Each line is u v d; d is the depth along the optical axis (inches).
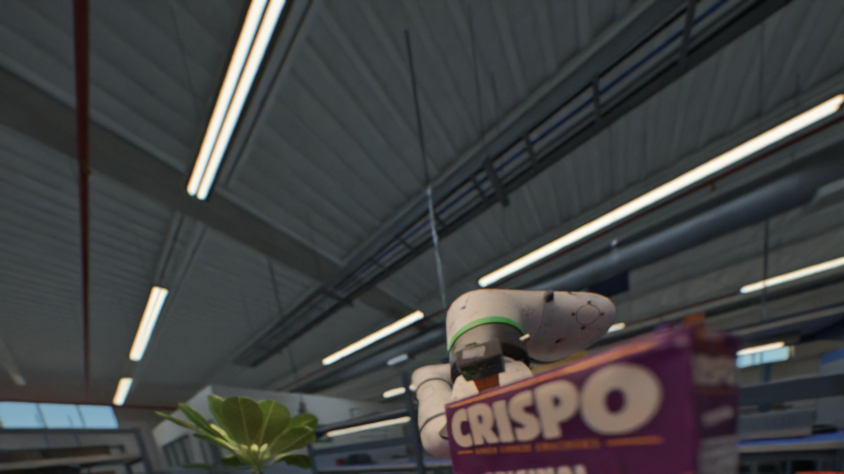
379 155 92.47
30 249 114.85
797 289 135.19
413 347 172.48
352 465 112.99
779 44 74.64
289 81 71.47
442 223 73.11
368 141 88.00
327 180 97.94
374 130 84.20
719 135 97.03
